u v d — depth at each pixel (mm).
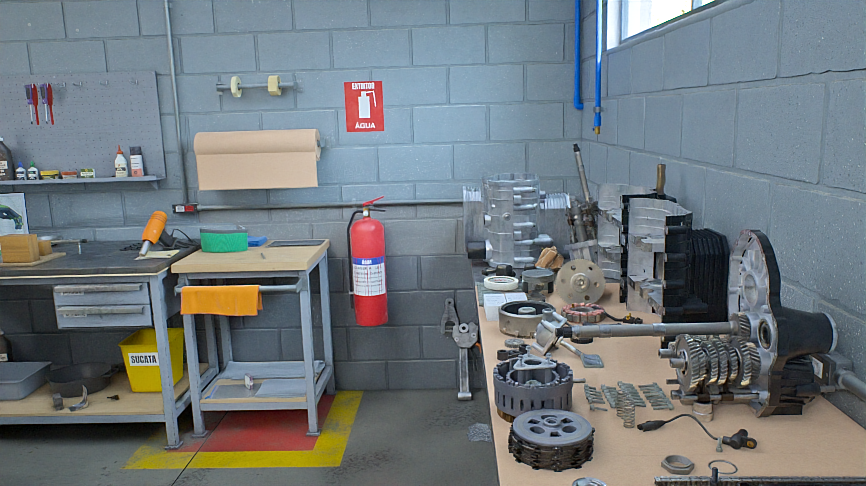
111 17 3570
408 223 3719
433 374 3873
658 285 1684
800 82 1331
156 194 3735
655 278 1783
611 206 2142
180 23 3564
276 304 3828
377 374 3883
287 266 3173
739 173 1627
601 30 2925
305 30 3554
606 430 1150
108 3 3557
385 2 3512
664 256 1486
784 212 1402
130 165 3689
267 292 3816
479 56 3546
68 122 3657
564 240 2477
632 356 1488
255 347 3878
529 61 3546
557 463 1023
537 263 2288
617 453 1072
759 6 1492
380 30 3538
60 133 3669
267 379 3596
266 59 3584
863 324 1139
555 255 2253
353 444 3257
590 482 953
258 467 3071
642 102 2433
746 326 1194
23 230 3617
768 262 1128
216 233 3451
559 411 1128
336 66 3579
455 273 3761
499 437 1138
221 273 3232
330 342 3786
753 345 1171
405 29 3534
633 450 1080
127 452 3251
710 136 1796
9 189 3756
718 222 1755
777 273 1119
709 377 1165
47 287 3852
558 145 3616
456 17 3514
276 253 3378
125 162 3617
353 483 2911
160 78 3619
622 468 1027
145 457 3195
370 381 3892
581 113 3582
